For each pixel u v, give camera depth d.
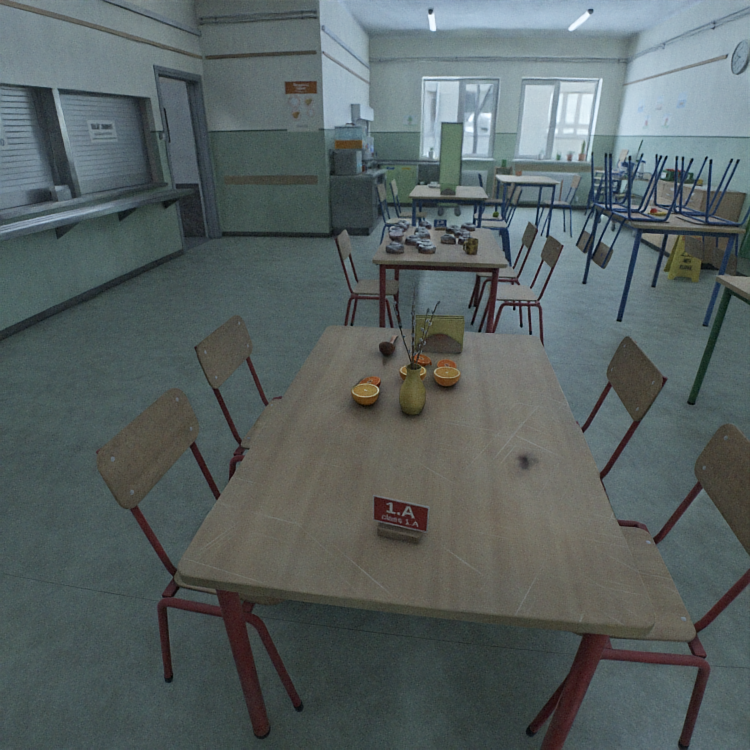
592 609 0.729
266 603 1.038
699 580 1.518
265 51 5.744
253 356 3.118
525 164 9.409
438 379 1.363
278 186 6.493
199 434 2.304
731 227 3.321
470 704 1.190
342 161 6.480
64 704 1.170
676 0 5.882
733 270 3.529
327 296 4.269
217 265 5.328
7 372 2.917
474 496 0.969
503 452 1.103
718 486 1.020
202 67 5.919
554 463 1.064
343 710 1.179
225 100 6.070
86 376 2.864
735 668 1.246
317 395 1.347
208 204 6.564
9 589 1.483
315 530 0.886
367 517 0.916
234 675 1.257
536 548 0.843
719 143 5.334
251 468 1.051
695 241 4.056
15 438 2.262
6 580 1.514
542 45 8.437
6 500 1.864
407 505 0.837
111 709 1.165
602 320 3.726
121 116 4.742
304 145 6.202
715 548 1.638
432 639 1.356
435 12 6.999
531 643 1.339
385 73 9.017
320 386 1.394
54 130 3.814
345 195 6.594
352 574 0.795
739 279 2.223
